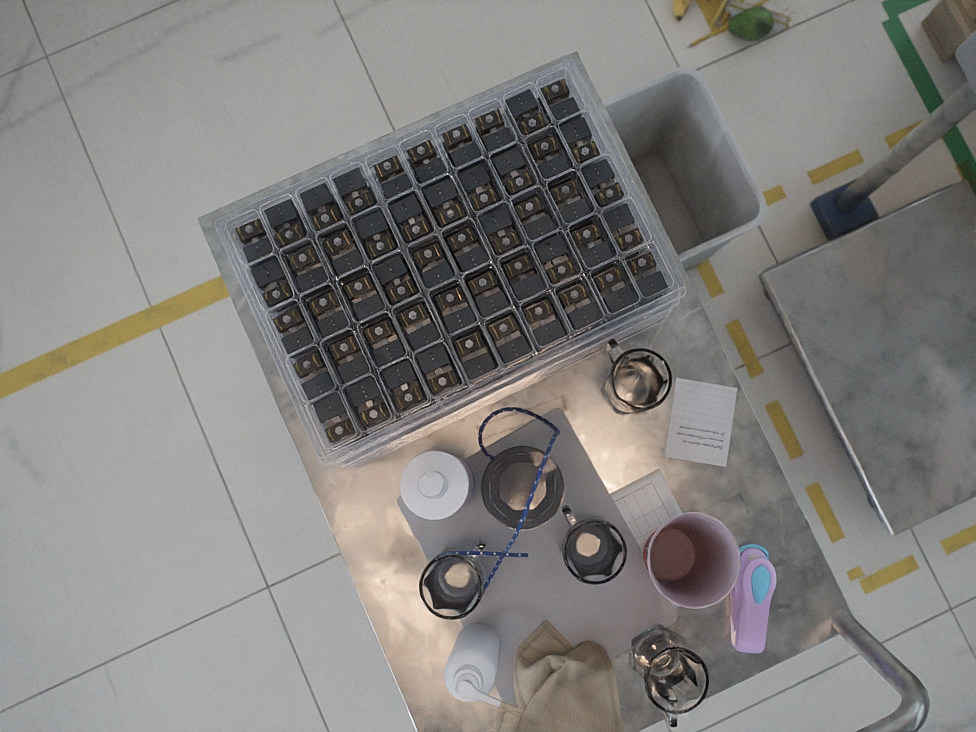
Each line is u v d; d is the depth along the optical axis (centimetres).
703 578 93.0
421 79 179.9
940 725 165.5
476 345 83.3
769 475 99.2
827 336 163.7
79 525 169.7
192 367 173.2
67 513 170.0
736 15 177.2
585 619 97.1
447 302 83.7
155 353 173.5
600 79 179.9
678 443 99.6
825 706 165.9
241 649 167.2
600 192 84.9
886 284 164.8
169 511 170.0
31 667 166.8
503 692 96.2
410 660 96.9
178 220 176.5
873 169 151.6
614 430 99.8
